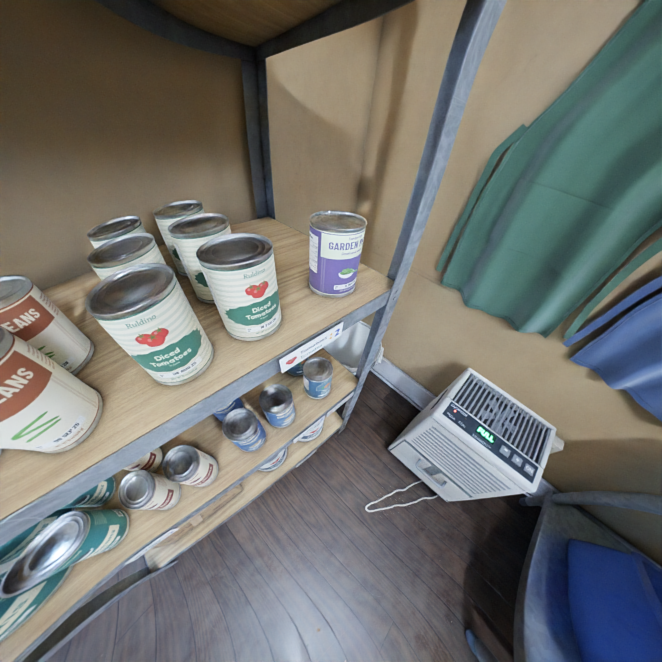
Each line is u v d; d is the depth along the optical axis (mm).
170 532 371
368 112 581
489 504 814
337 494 845
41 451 152
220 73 322
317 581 624
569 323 495
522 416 598
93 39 234
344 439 1010
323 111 502
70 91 240
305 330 289
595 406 515
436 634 537
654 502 444
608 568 477
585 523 606
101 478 167
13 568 253
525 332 556
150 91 282
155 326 164
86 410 170
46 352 179
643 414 435
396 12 398
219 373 236
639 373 376
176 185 412
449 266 640
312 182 633
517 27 313
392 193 688
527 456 516
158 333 170
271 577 622
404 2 170
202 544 670
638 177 281
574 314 477
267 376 268
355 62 450
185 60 284
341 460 943
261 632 521
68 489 146
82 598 292
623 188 296
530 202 406
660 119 266
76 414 159
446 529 753
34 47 221
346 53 423
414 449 789
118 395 205
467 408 643
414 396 1122
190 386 222
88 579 302
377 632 534
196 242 243
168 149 358
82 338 225
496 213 498
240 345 265
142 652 495
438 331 838
